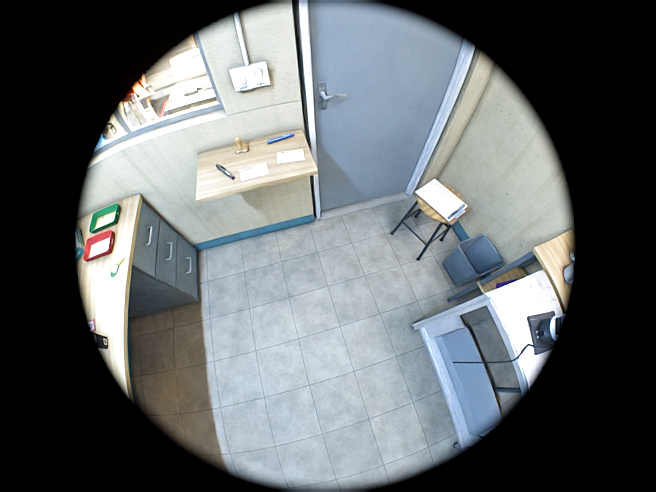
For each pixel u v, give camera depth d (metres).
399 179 1.861
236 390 1.311
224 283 1.654
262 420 1.231
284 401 1.284
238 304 1.577
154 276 1.121
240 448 1.146
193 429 1.184
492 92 1.094
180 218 1.401
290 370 1.371
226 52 0.714
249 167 0.977
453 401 1.132
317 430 1.205
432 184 1.440
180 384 1.316
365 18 0.780
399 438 1.167
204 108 0.937
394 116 1.287
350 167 1.576
